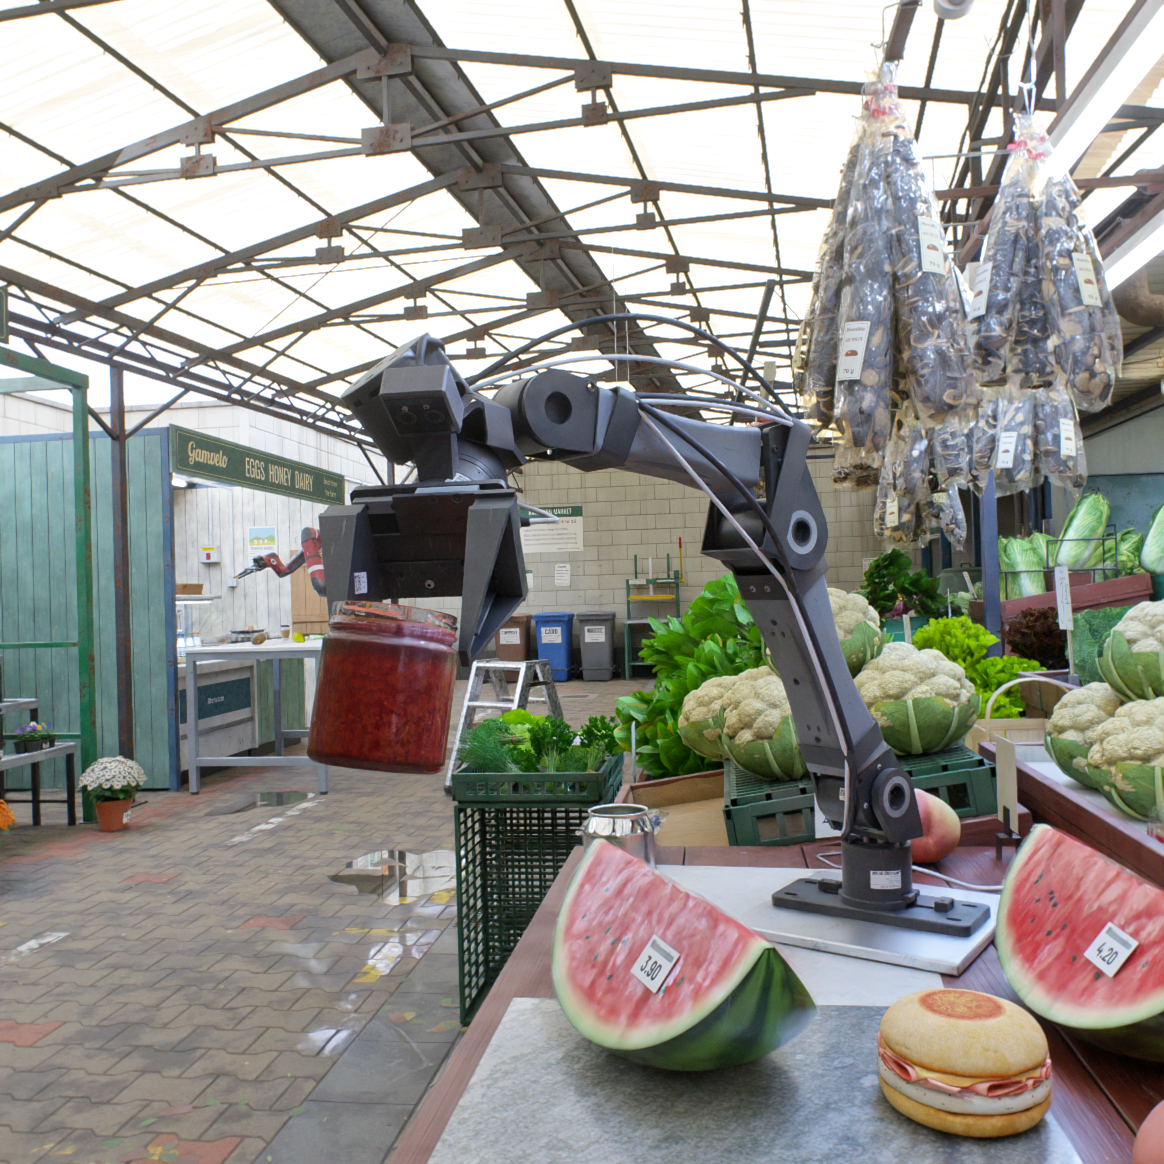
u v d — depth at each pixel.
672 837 1.702
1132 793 1.152
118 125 4.495
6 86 4.073
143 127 4.555
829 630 0.919
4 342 5.015
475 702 6.184
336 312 7.081
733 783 1.449
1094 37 3.370
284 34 4.165
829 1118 0.618
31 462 6.652
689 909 0.685
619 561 14.272
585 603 14.336
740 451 0.862
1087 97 1.792
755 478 0.872
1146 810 1.163
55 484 6.629
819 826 1.199
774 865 1.199
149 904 4.059
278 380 7.945
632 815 0.959
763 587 0.908
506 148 5.326
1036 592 3.854
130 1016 2.954
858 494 13.847
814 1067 0.684
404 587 0.683
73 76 4.105
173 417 9.776
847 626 1.441
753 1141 0.595
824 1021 0.756
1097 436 7.863
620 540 14.271
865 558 13.821
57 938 3.680
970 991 0.654
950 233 5.400
